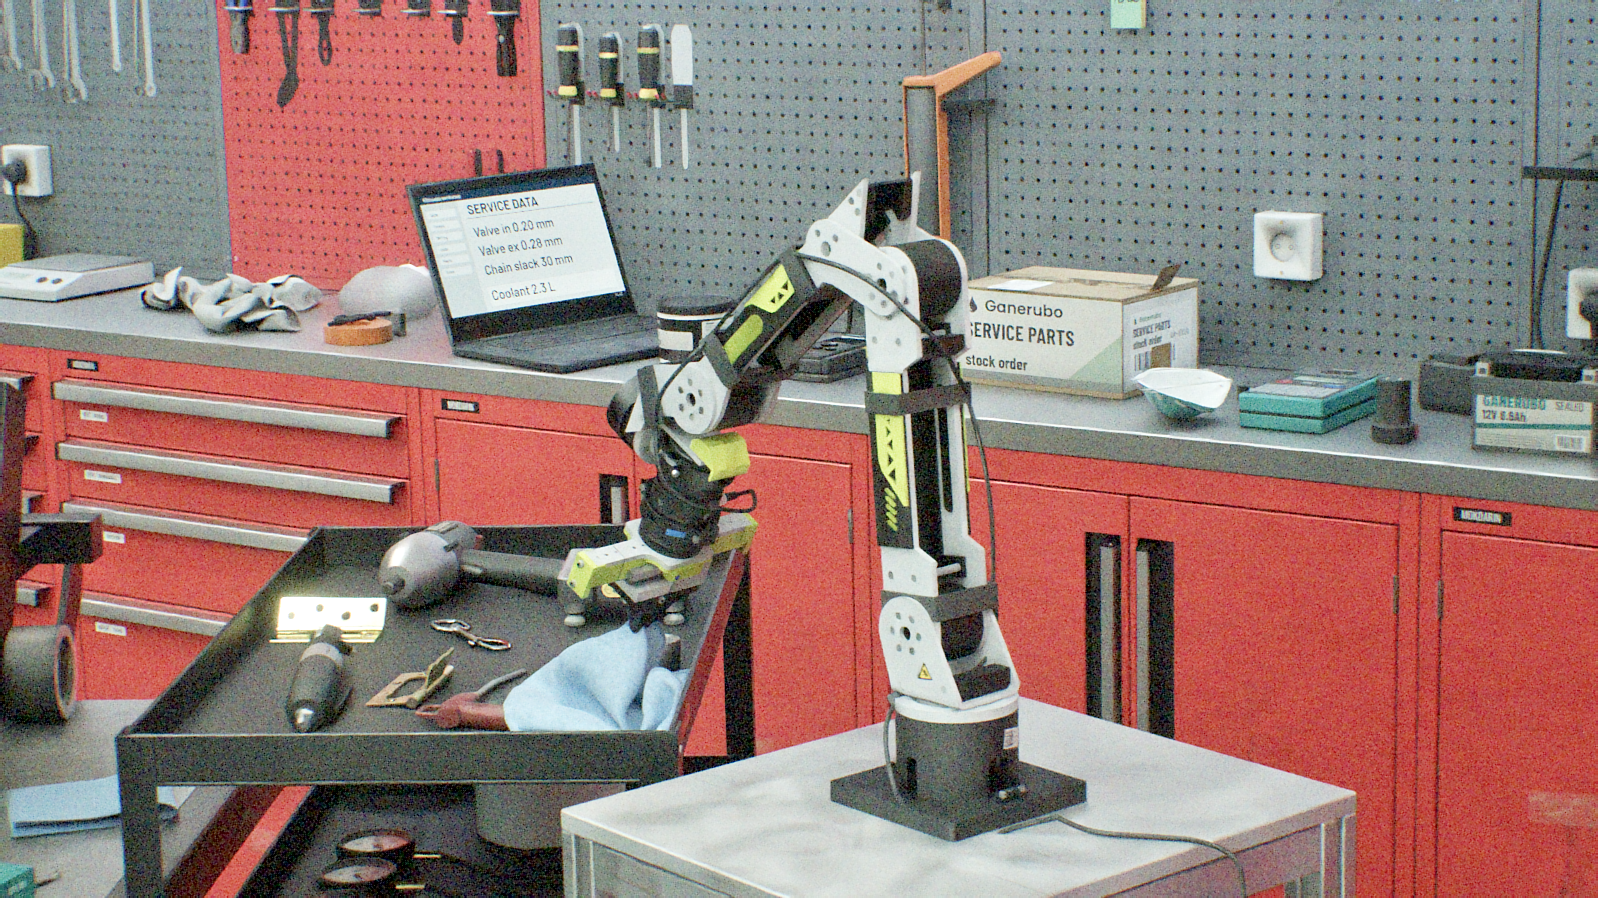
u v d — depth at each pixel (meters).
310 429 4.492
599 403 4.177
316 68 4.969
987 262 4.333
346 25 4.917
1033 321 3.991
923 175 4.289
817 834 2.287
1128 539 3.764
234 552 4.625
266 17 5.040
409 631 2.957
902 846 2.255
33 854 2.898
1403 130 3.950
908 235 2.337
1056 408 3.885
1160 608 3.771
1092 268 4.239
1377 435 3.621
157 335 4.631
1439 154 3.929
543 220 4.542
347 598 2.967
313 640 2.824
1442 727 3.570
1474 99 3.914
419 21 4.831
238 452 4.582
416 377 4.353
